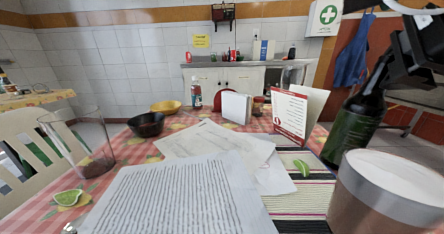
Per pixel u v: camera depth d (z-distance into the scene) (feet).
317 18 4.902
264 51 4.813
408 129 5.323
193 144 1.272
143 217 0.701
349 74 5.664
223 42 5.708
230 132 1.438
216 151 1.151
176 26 5.552
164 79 6.448
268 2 5.103
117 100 6.993
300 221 0.656
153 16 5.450
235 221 0.662
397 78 0.580
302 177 0.889
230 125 1.615
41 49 6.087
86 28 5.733
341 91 6.299
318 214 0.682
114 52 6.064
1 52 4.981
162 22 5.518
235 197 0.769
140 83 6.578
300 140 1.160
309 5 5.083
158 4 5.283
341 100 6.463
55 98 3.633
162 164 1.049
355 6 0.518
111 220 0.689
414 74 0.551
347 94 6.336
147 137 1.386
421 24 0.566
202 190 0.823
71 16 5.581
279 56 5.776
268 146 1.137
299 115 1.062
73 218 0.713
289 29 5.415
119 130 6.782
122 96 6.892
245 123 1.599
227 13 4.949
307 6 5.098
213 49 5.831
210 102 5.386
